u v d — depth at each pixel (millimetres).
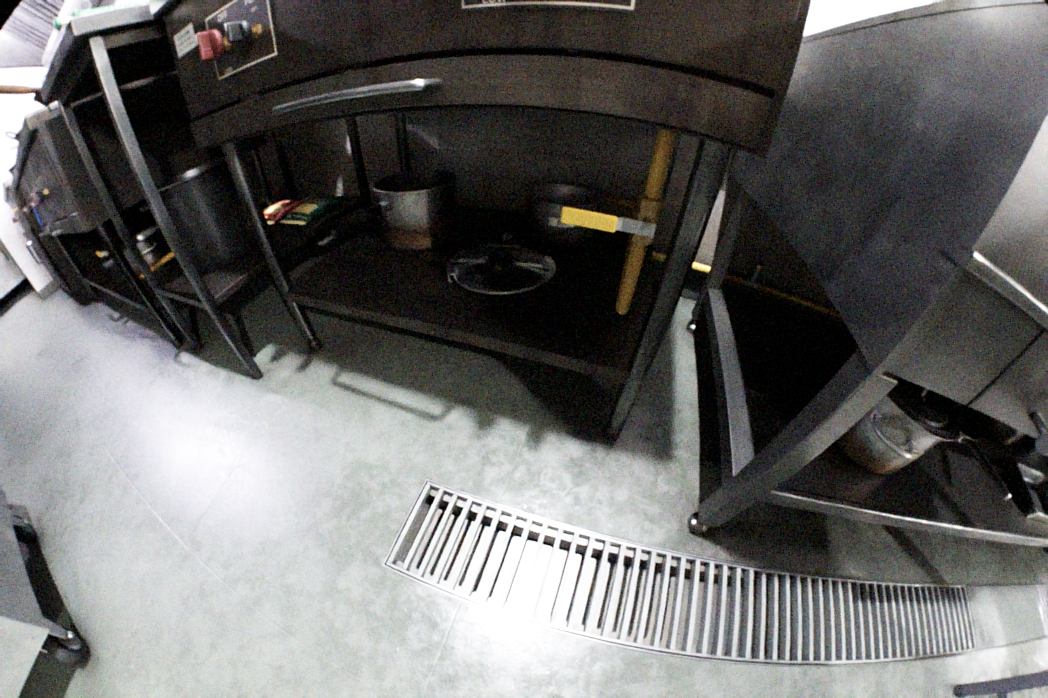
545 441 694
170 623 338
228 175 561
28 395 578
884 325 213
